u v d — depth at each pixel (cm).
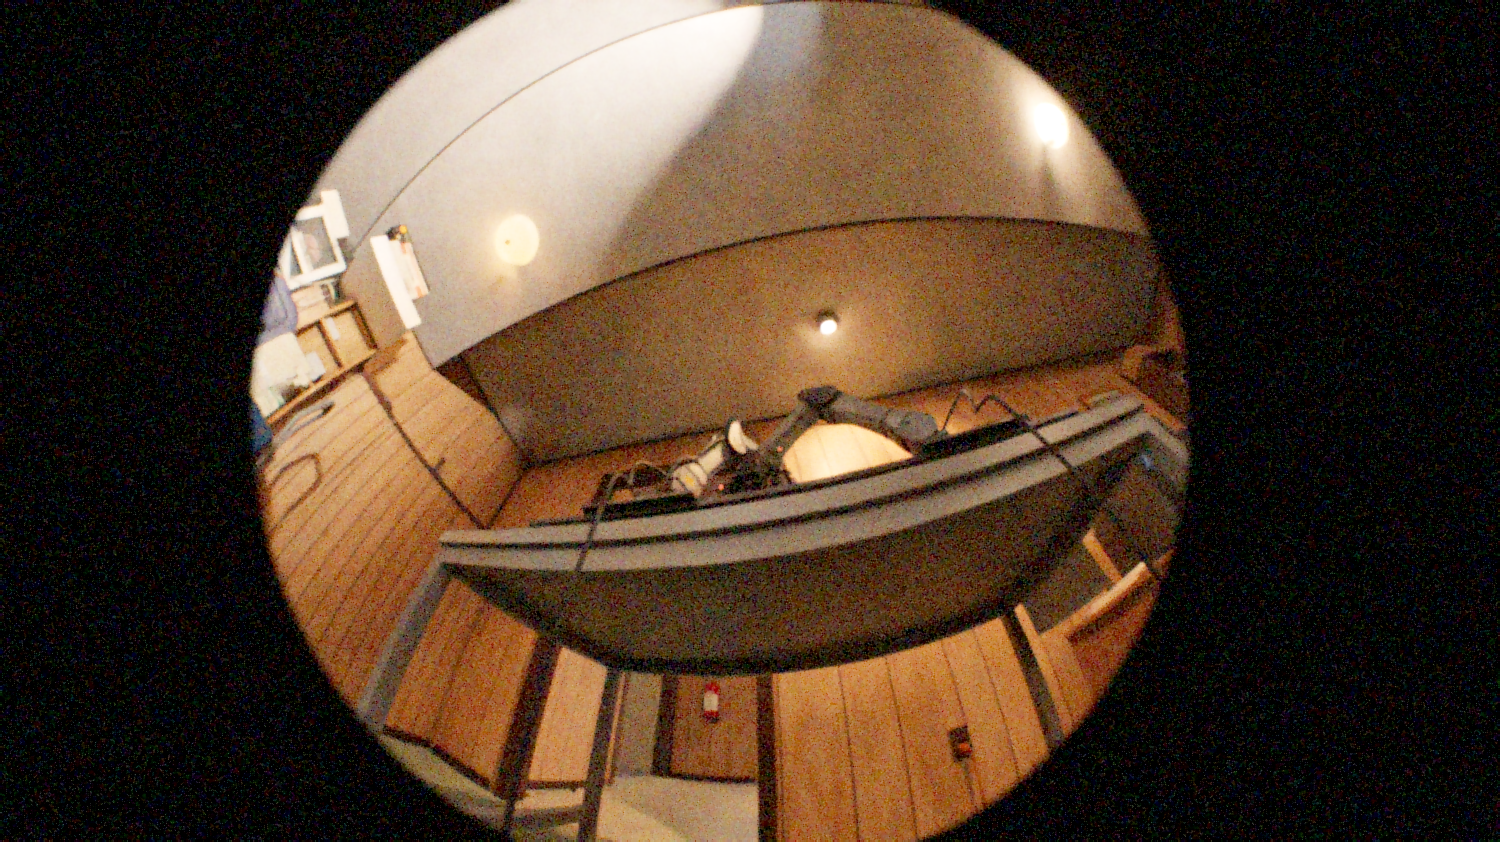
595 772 49.2
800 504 33.2
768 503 34.7
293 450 52.3
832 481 36.1
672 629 56.7
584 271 138.6
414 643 28.8
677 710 224.0
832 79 80.7
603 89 85.1
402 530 101.3
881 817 36.8
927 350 187.6
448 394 182.6
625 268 138.5
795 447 192.4
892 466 34.7
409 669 74.4
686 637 59.9
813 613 49.8
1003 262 143.5
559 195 115.0
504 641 115.2
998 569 45.0
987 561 42.0
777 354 196.4
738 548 31.8
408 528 105.1
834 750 60.7
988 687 57.3
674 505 40.3
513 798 8.4
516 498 222.6
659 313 182.7
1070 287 139.8
